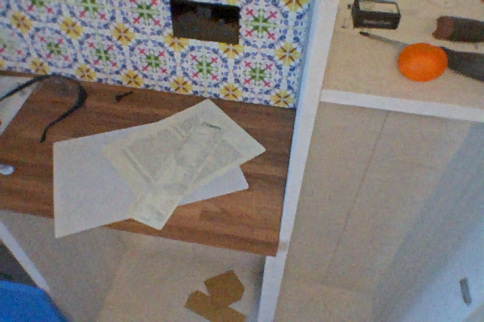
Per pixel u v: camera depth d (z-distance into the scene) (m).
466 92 0.460
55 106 0.934
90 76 0.993
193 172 0.799
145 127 0.890
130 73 0.963
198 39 0.854
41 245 0.998
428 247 1.011
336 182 1.083
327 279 1.471
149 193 0.759
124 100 0.956
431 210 1.028
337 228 1.233
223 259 1.505
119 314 1.408
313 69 0.438
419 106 0.451
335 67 0.489
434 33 0.528
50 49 0.955
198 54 0.889
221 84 0.937
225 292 1.467
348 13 0.588
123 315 1.406
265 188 0.777
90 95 0.966
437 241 0.962
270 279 0.807
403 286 1.153
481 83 0.473
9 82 0.993
